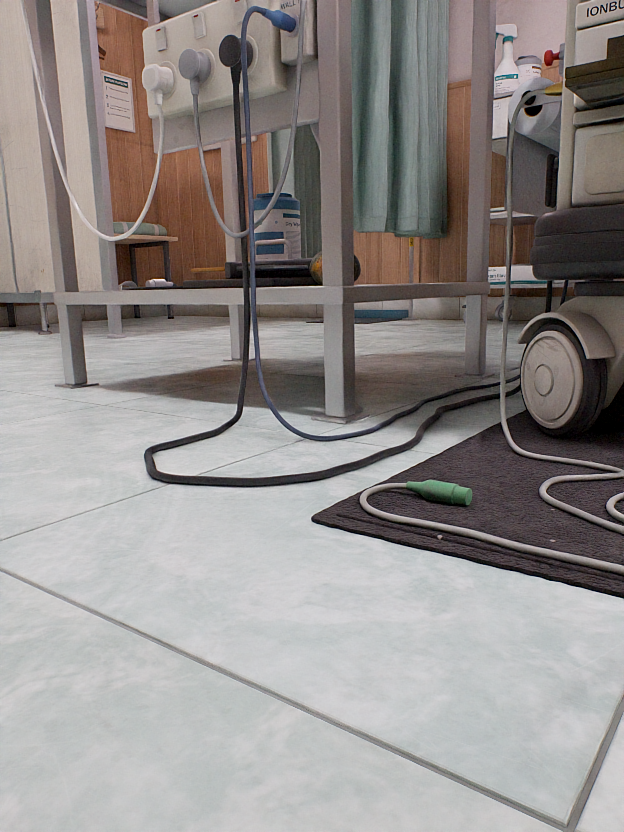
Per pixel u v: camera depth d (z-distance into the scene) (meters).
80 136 2.247
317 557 0.419
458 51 2.730
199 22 0.824
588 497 0.505
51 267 2.489
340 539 0.447
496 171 2.717
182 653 0.315
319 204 3.200
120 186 3.735
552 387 0.674
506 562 0.397
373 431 0.763
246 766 0.238
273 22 0.734
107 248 2.262
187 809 0.219
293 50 0.766
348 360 0.825
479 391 1.030
